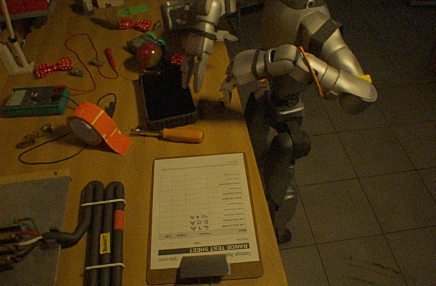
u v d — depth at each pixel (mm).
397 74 2484
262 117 1385
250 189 848
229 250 751
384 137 2122
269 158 1271
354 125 2195
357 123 2204
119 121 1019
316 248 1703
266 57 816
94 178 895
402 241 1700
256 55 840
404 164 1988
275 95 1205
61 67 1171
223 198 834
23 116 1055
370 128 2173
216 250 753
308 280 1608
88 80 1147
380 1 3131
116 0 1430
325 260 1663
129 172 901
